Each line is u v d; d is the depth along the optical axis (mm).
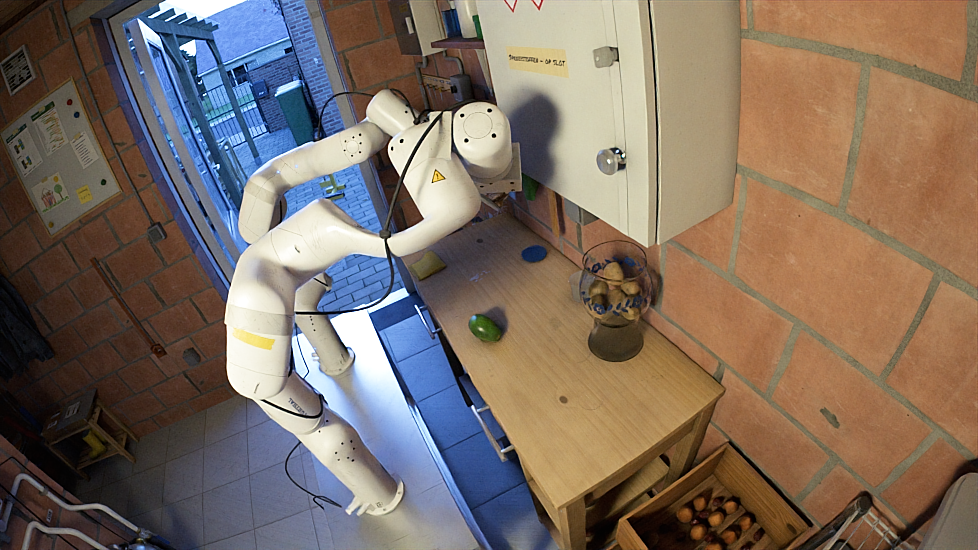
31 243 1235
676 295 802
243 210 850
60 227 1298
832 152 383
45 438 1424
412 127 486
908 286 331
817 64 351
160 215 1560
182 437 1928
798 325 529
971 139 207
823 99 365
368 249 482
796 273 504
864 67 297
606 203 575
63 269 1380
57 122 1115
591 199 608
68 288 1426
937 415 305
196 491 1619
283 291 446
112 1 1037
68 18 955
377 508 848
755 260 574
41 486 737
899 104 274
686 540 735
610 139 504
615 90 452
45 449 1459
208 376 2022
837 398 480
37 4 829
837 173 387
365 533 806
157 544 1044
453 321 1086
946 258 272
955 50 189
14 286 1238
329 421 719
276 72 8252
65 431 1497
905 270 331
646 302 775
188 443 1888
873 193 347
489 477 1545
